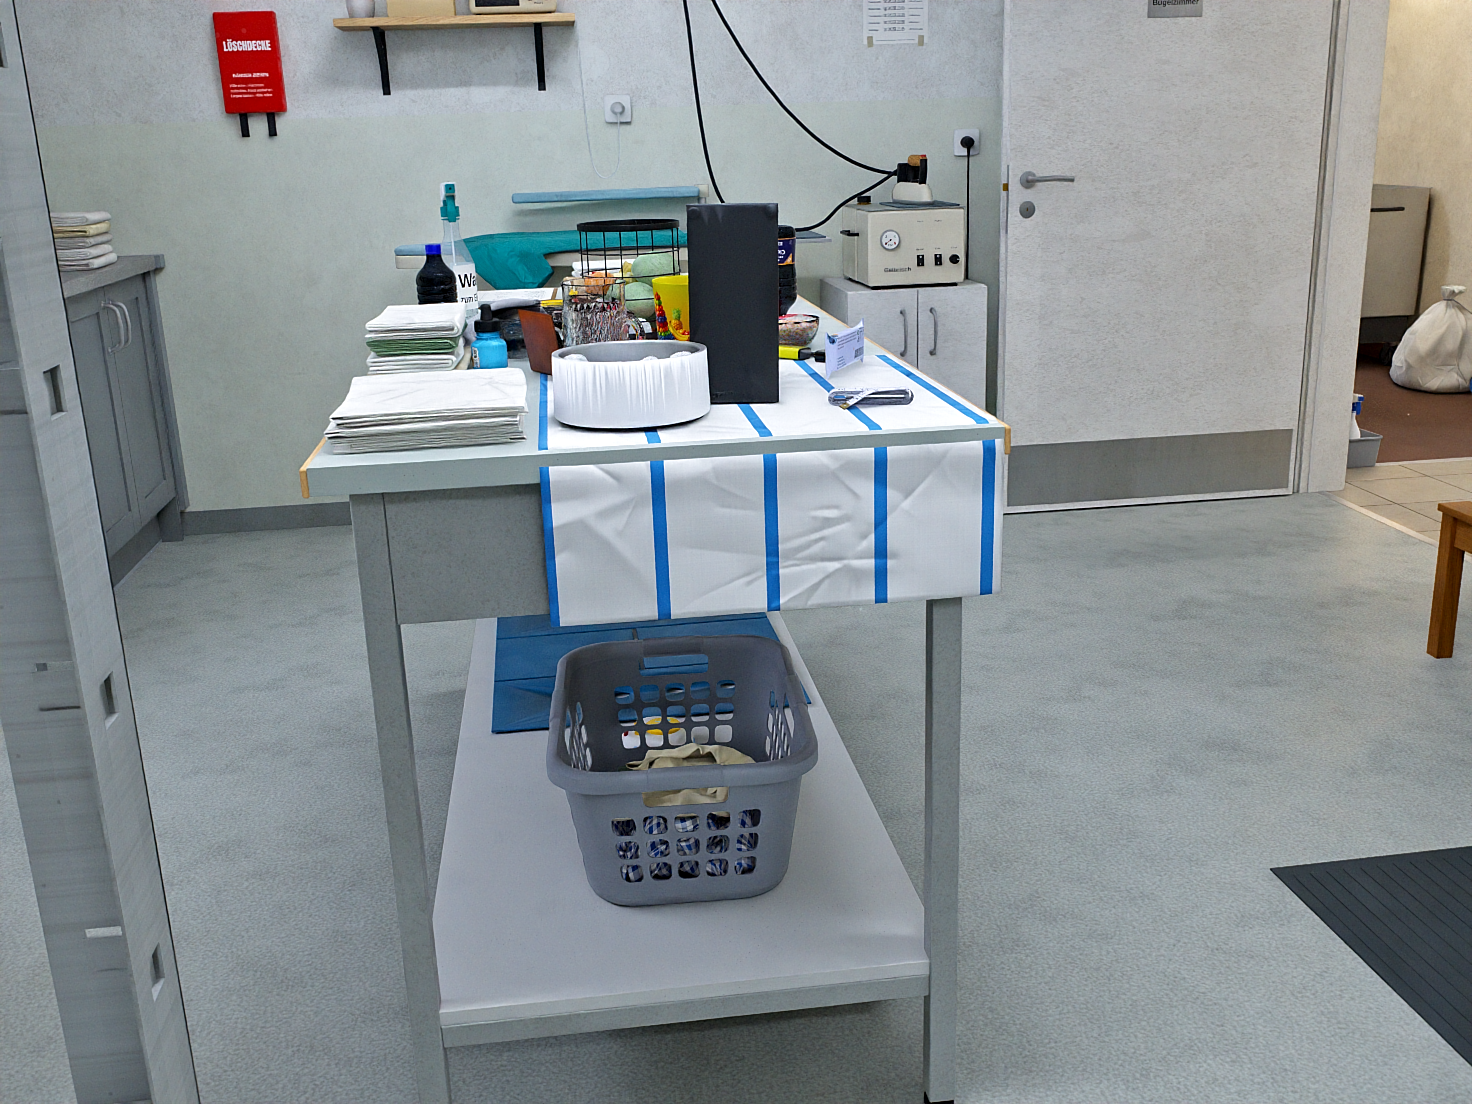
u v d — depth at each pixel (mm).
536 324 1898
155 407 4335
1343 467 4651
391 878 2403
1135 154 4230
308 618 3746
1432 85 6572
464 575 1515
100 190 4274
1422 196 6581
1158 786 2640
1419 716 2906
